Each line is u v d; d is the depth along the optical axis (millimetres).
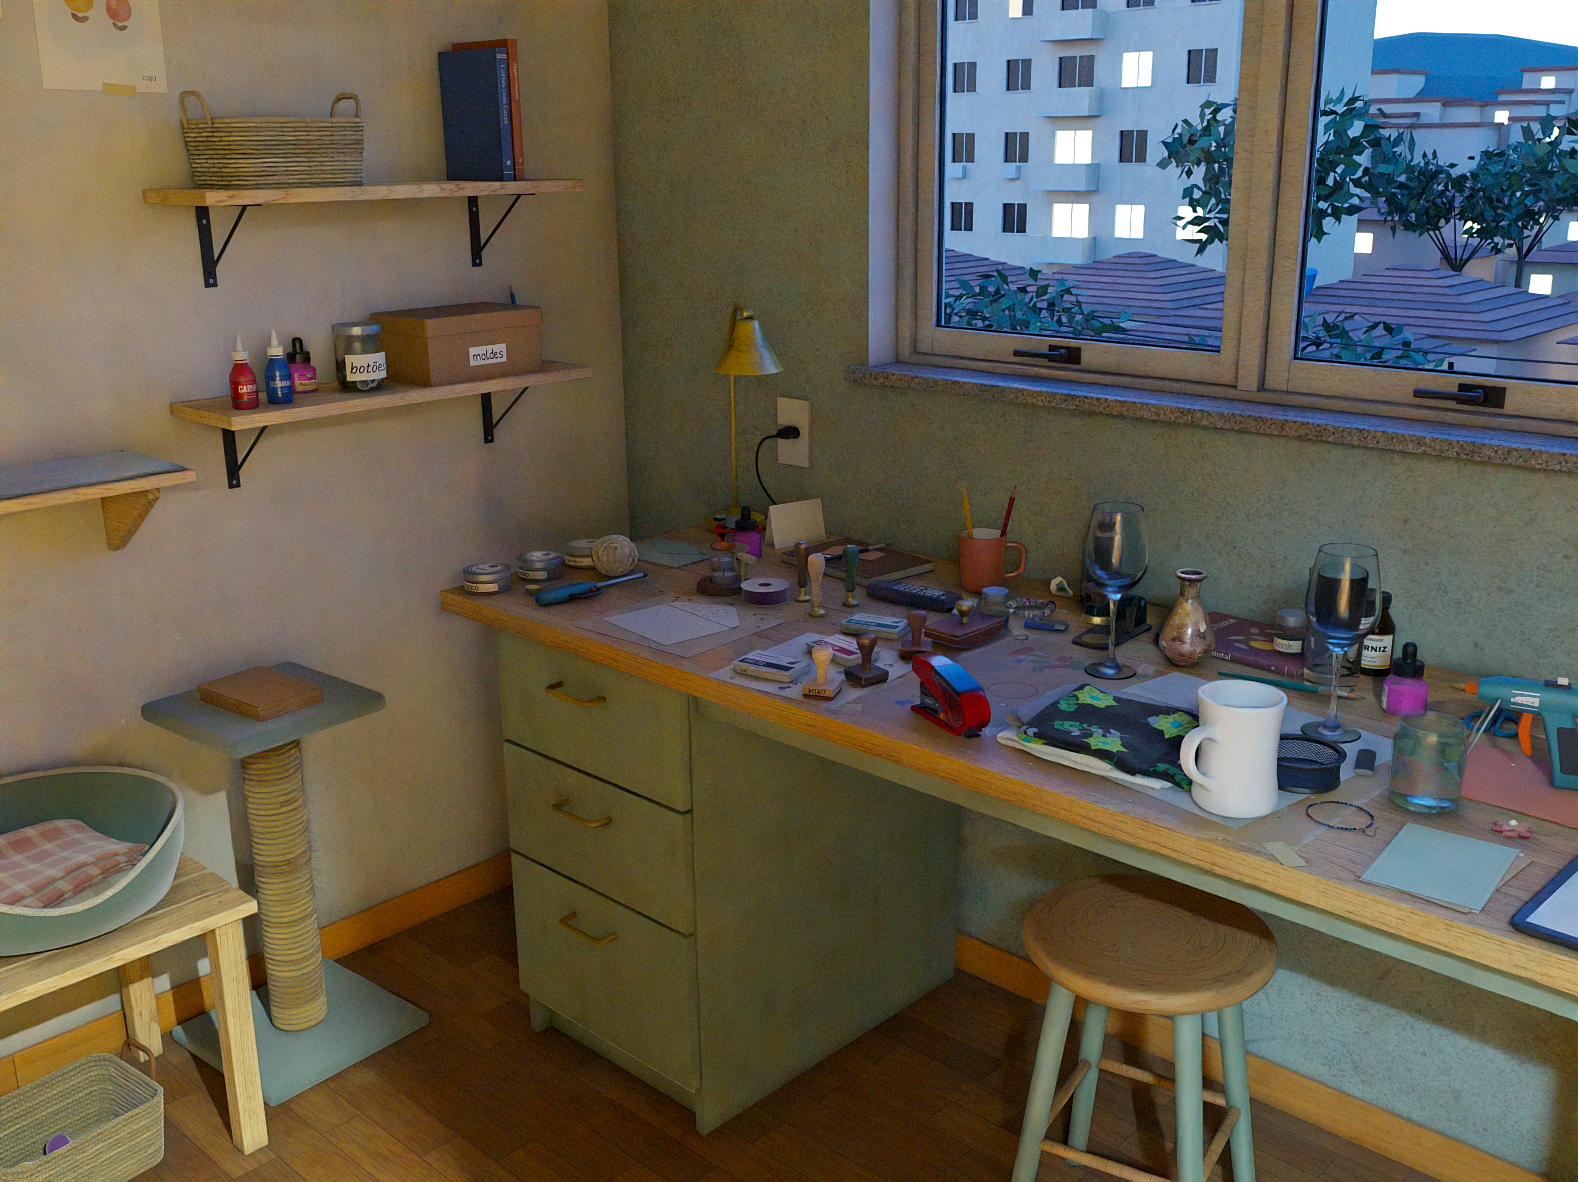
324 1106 2333
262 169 2207
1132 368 2316
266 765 2348
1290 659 1969
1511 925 1329
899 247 2555
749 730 2006
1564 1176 2022
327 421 2554
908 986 2575
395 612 2722
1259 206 2106
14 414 2188
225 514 2452
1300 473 2069
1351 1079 2213
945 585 2367
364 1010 2548
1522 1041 2023
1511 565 1902
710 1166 2186
